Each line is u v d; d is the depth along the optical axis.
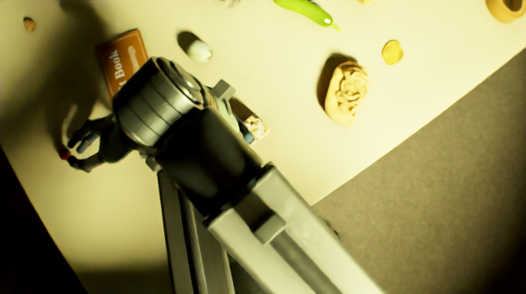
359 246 1.614
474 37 0.902
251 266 0.330
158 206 0.824
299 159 0.853
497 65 0.905
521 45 0.916
